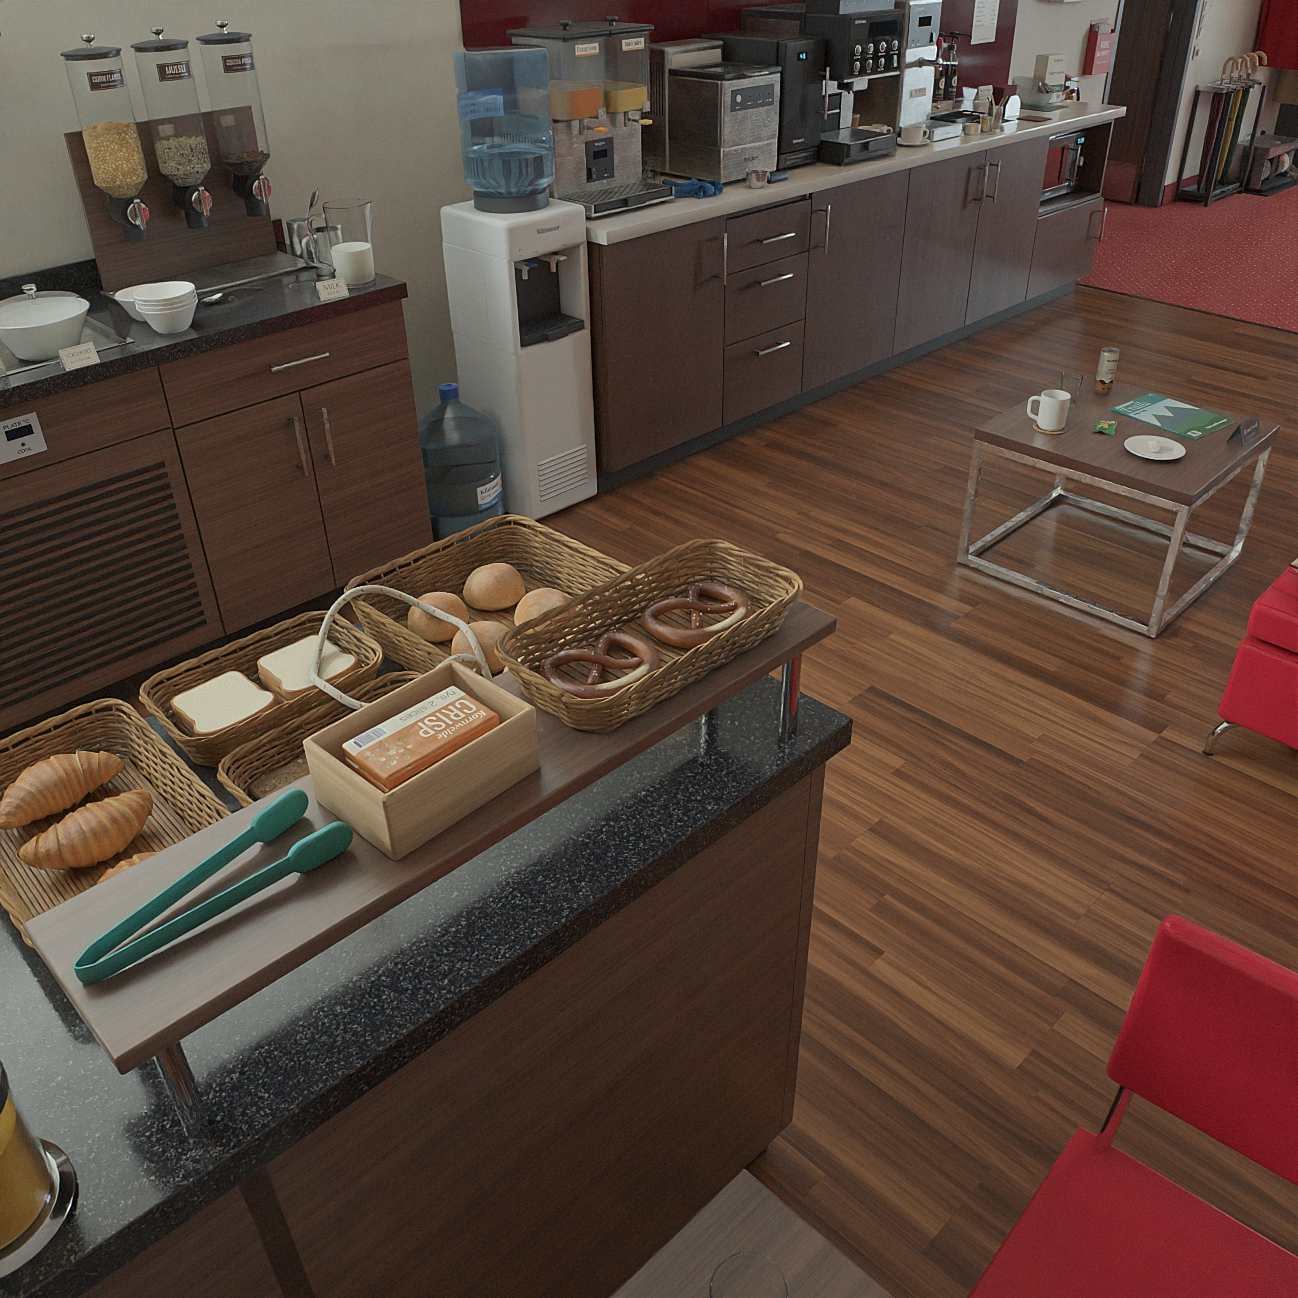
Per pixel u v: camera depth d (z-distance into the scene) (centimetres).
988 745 274.9
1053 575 342.1
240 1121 92.6
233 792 118.5
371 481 316.4
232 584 297.9
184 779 120.7
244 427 283.0
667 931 129.2
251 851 97.8
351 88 331.3
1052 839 247.3
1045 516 374.2
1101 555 351.9
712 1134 160.9
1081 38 599.0
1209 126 725.6
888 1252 172.2
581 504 386.8
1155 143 724.7
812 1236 100.0
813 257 414.1
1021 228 509.8
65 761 123.3
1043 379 478.8
